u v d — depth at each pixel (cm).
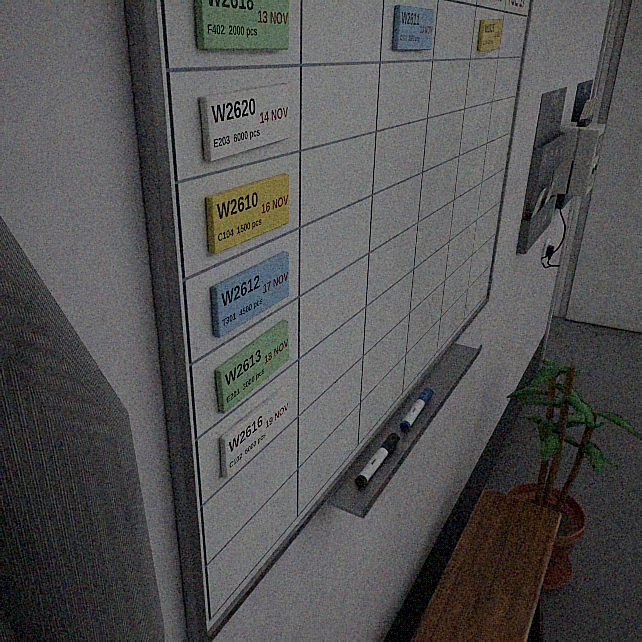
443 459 162.3
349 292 80.7
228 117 49.6
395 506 130.0
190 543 59.5
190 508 57.9
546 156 180.6
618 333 374.6
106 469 35.1
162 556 58.8
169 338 50.3
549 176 210.2
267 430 67.4
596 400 302.7
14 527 31.5
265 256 60.7
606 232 361.0
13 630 35.1
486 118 120.4
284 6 52.8
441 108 96.2
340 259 76.0
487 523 163.1
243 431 62.9
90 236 42.5
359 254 80.8
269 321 64.2
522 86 146.5
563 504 202.9
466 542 156.7
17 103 35.7
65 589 35.2
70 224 40.8
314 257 69.9
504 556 152.7
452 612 137.3
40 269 39.6
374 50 71.5
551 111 186.0
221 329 55.4
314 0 58.2
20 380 29.1
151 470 54.3
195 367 54.6
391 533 132.1
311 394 77.4
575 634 181.8
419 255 102.8
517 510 167.9
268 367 64.5
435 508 167.4
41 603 34.5
